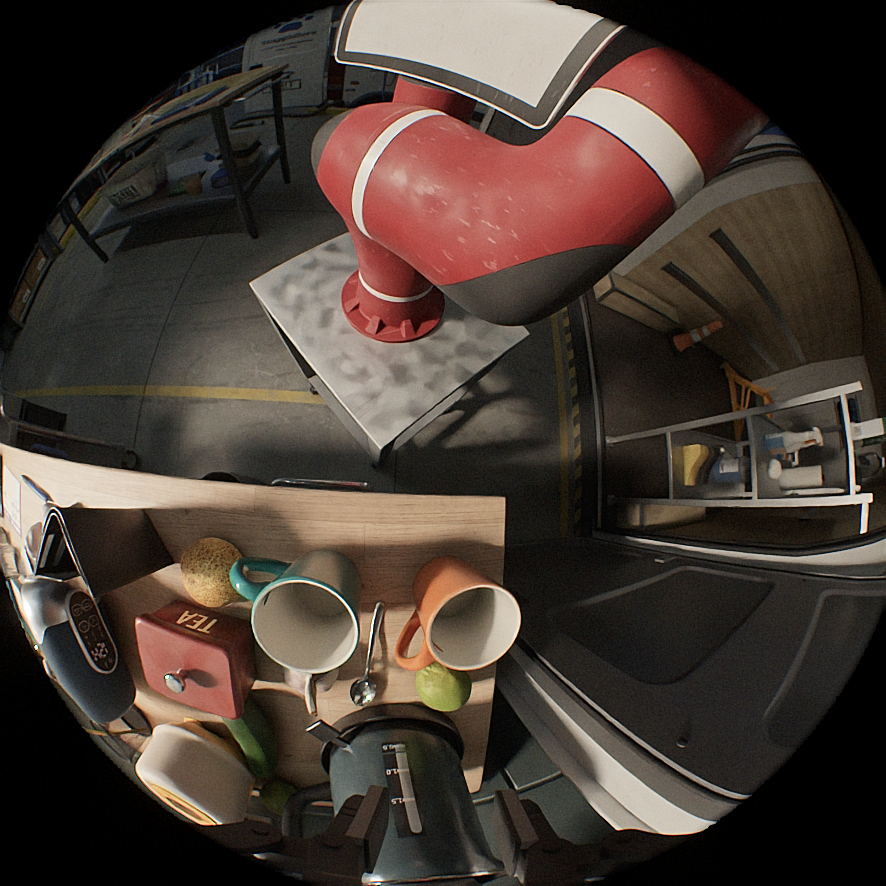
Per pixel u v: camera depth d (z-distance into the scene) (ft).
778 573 1.388
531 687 1.014
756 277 3.512
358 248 1.025
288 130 3.899
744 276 3.682
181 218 3.030
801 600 0.817
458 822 0.333
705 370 6.745
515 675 1.166
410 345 1.616
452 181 0.425
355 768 0.498
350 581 0.650
